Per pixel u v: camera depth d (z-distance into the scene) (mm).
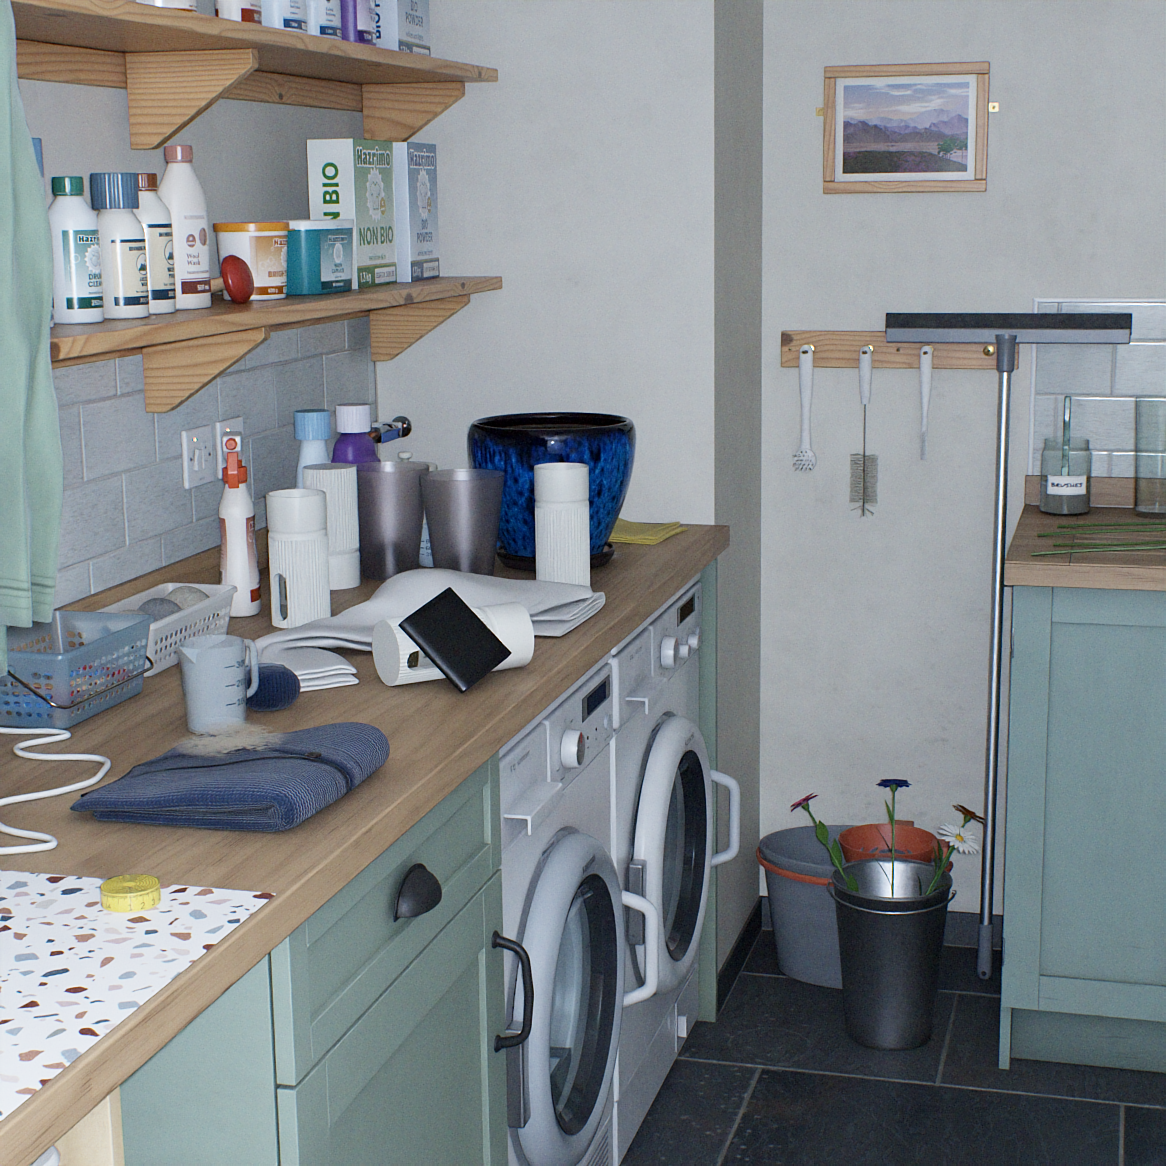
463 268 3491
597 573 3017
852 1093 3323
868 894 3600
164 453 2791
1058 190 3642
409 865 2013
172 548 2827
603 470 2963
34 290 1444
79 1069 1322
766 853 3785
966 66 3625
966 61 3641
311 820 1838
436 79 3285
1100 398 3694
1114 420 3695
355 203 3005
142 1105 1773
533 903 2498
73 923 1581
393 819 1882
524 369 3497
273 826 1794
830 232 3765
